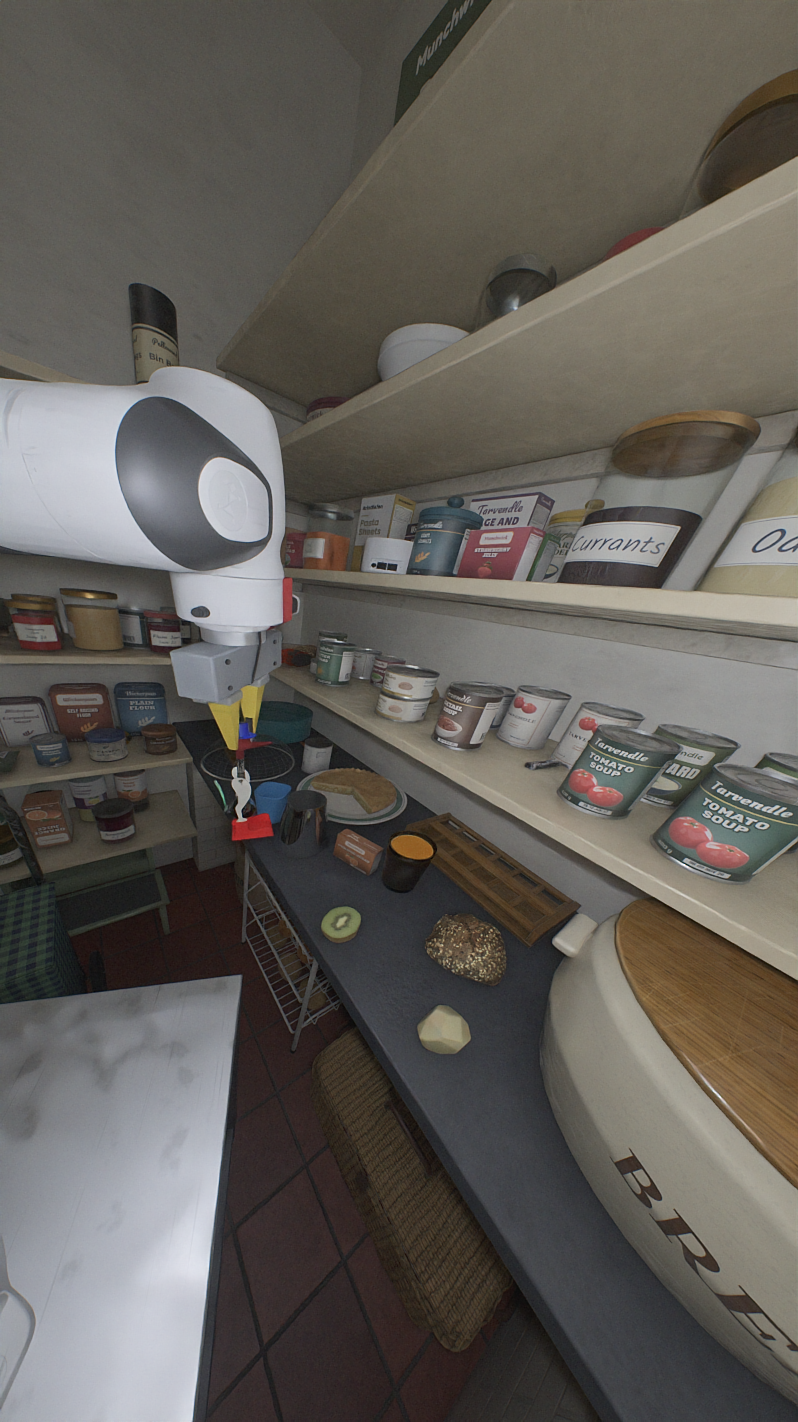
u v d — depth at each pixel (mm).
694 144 329
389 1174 653
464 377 372
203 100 611
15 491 166
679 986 278
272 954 1202
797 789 287
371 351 665
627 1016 283
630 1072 266
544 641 597
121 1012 382
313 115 679
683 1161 232
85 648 758
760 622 224
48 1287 233
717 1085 224
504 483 582
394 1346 597
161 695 1013
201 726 1175
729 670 430
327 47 647
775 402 343
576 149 344
